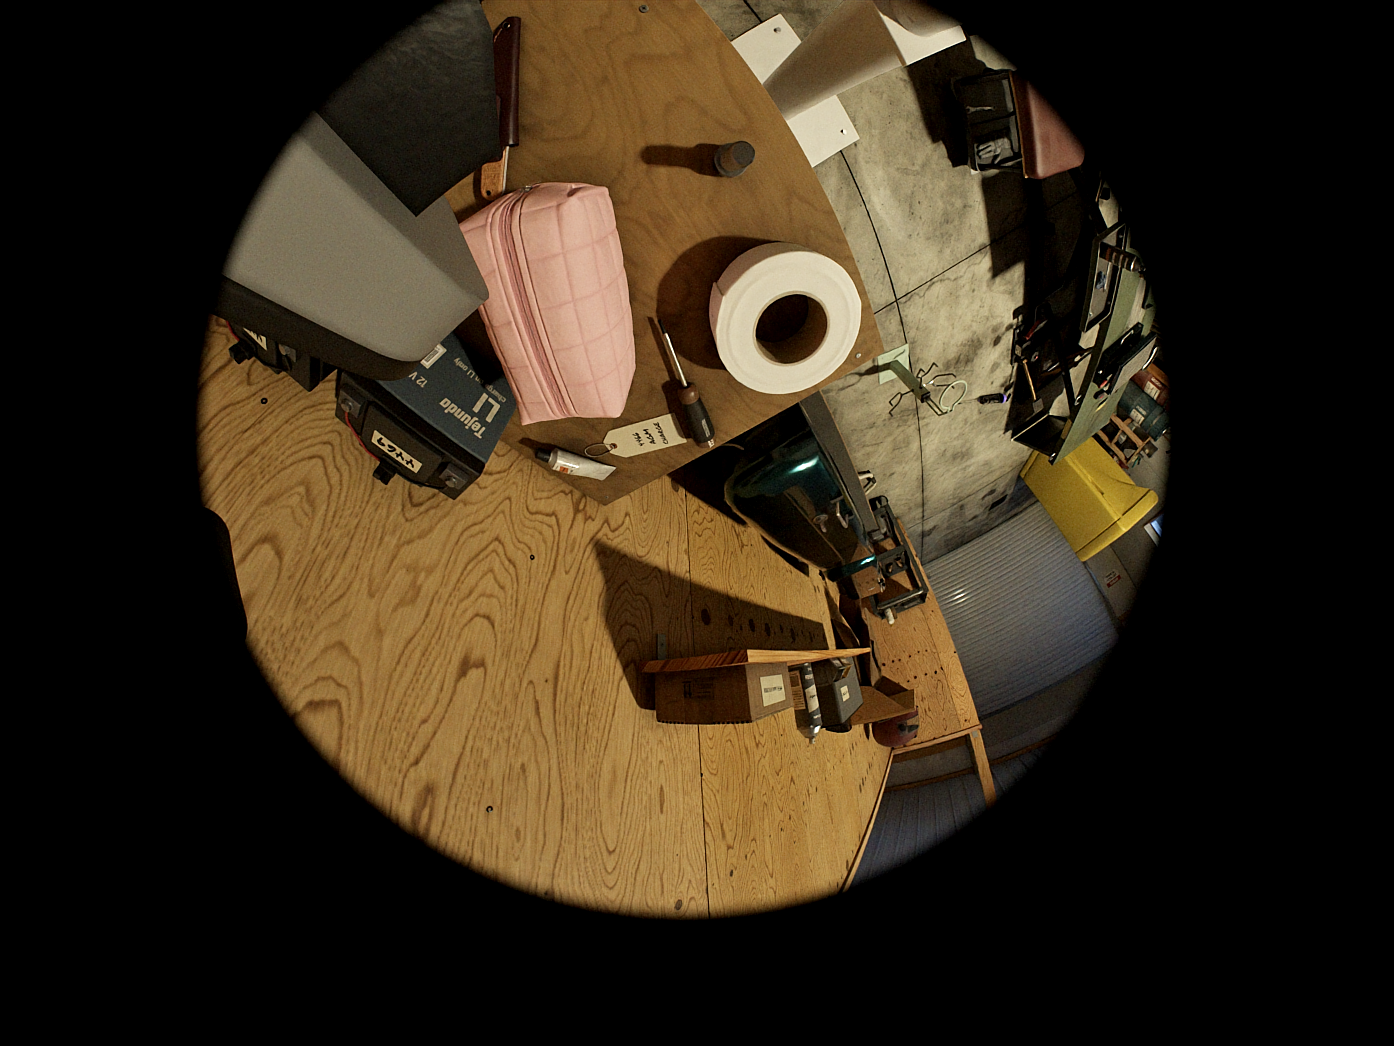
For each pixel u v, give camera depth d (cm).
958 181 74.5
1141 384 101.1
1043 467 194.9
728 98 17.2
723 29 48.8
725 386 38.4
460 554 30.0
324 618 13.9
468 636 25.3
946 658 157.3
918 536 311.2
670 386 38.1
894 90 56.1
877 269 106.0
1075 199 59.7
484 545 33.3
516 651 28.8
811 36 26.1
